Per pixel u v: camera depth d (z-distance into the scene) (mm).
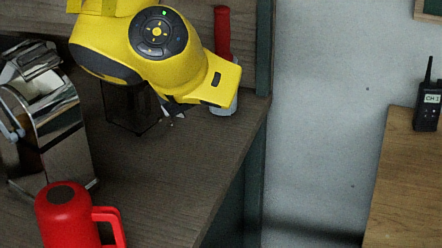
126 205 1129
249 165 1547
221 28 1267
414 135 1274
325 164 1548
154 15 696
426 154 1216
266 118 1497
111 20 724
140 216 1104
